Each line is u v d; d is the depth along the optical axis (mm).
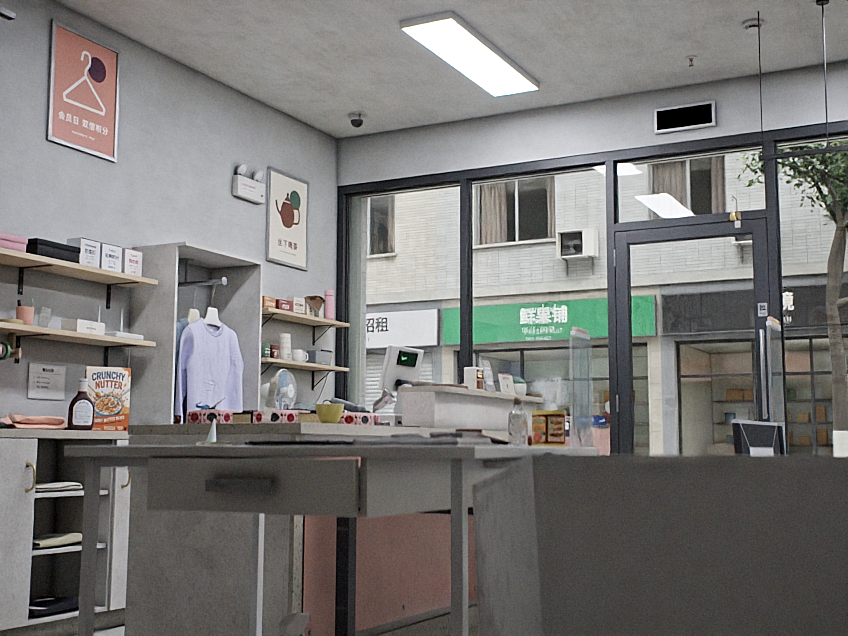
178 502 2233
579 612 1497
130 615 3649
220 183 6438
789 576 1574
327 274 7439
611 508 1547
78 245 5229
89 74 5523
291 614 2228
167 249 5623
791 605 1563
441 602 4275
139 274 5581
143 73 5894
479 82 6365
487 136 7109
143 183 5844
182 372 5679
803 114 6196
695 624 1526
